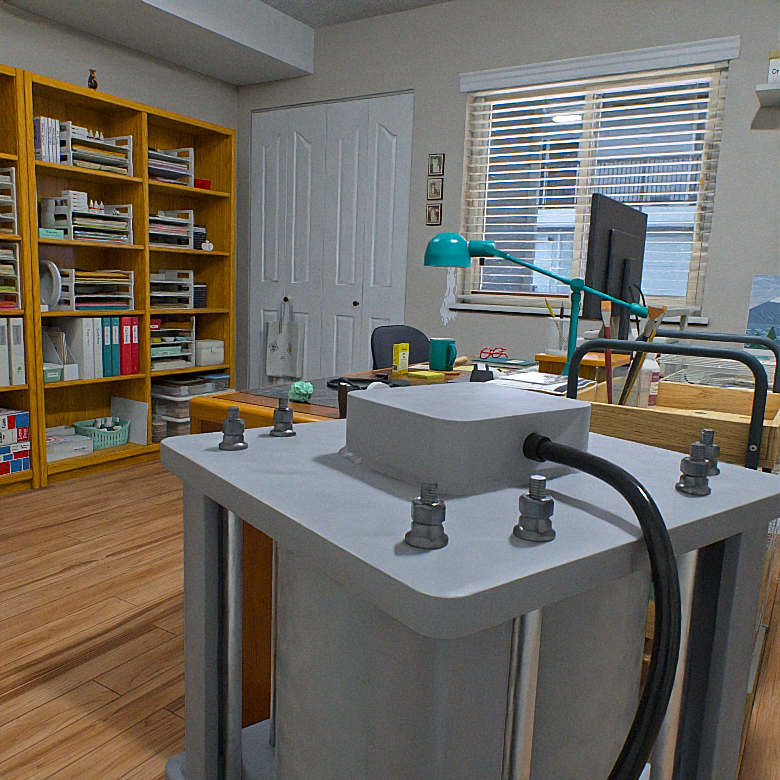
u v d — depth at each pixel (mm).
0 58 3161
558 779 533
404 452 580
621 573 457
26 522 2781
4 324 3007
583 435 631
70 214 3206
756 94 2687
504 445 569
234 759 711
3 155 2908
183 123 3763
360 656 530
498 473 569
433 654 395
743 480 621
